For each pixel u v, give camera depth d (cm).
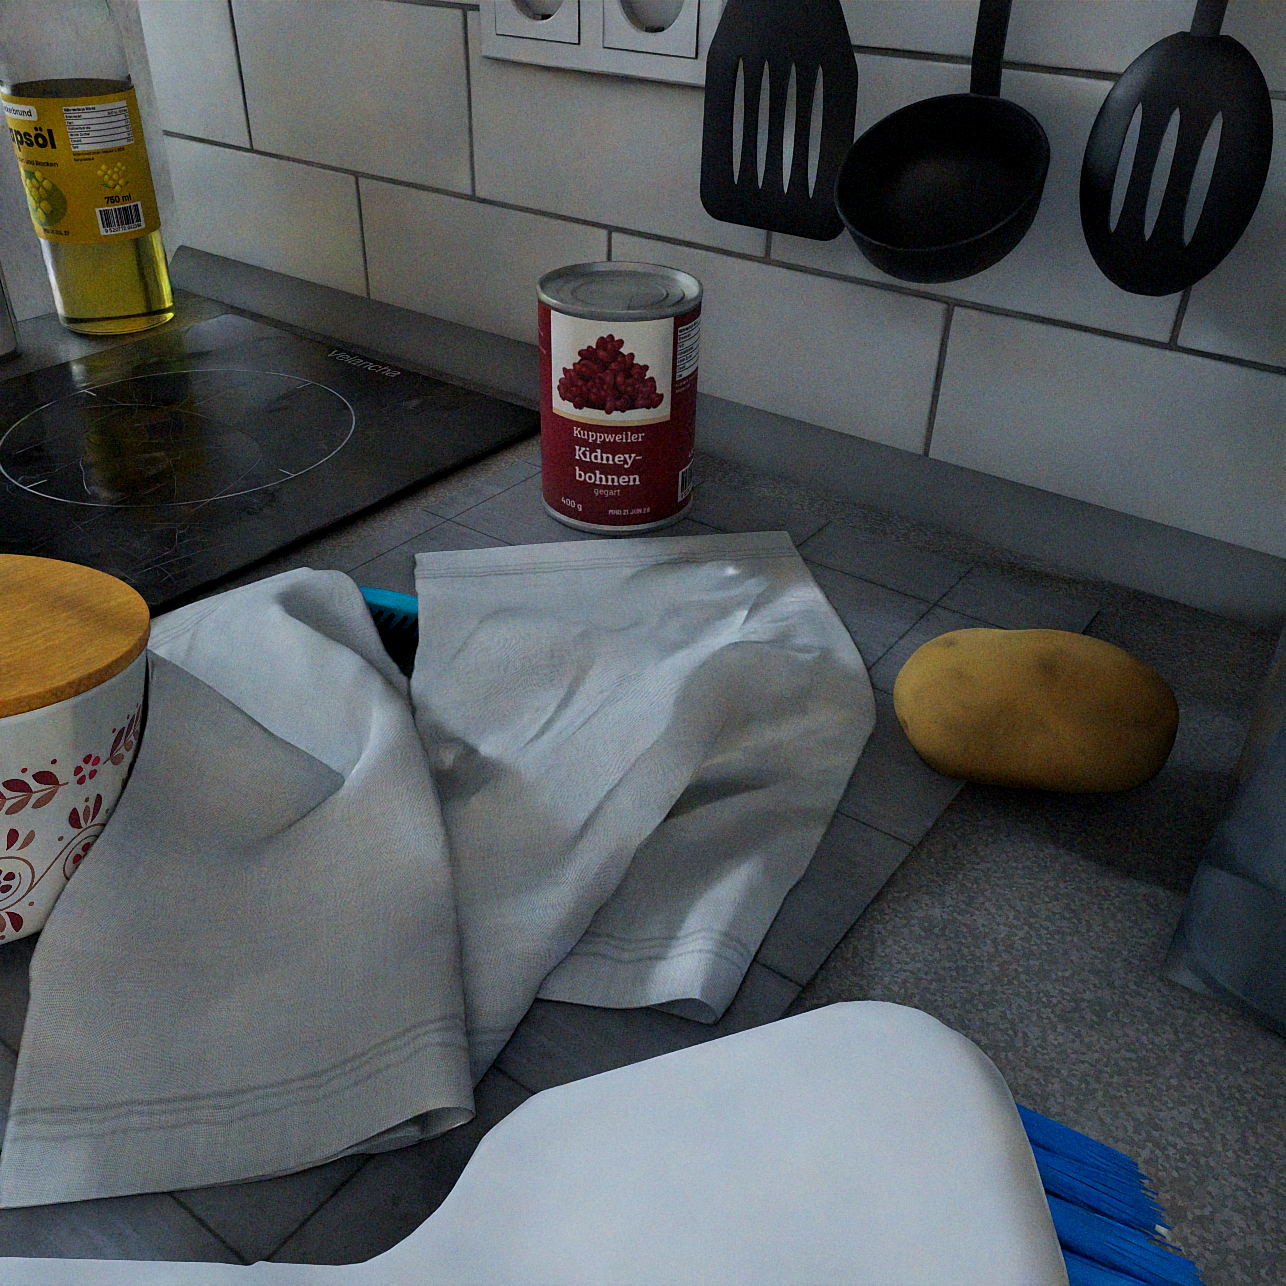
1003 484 57.5
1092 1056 32.6
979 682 39.2
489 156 67.8
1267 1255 28.0
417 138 70.4
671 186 61.6
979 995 34.3
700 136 59.3
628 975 33.9
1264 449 50.1
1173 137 47.1
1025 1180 19.8
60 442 63.4
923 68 51.6
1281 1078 32.1
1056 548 55.7
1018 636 40.4
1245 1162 30.0
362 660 41.3
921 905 37.2
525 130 65.5
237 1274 22.6
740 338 63.1
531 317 71.2
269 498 58.4
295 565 54.0
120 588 36.6
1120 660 39.1
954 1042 22.1
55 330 79.4
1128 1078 32.0
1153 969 35.2
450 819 37.7
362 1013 31.8
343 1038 31.4
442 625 46.5
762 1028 24.2
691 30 56.1
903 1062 22.0
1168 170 47.7
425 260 74.4
